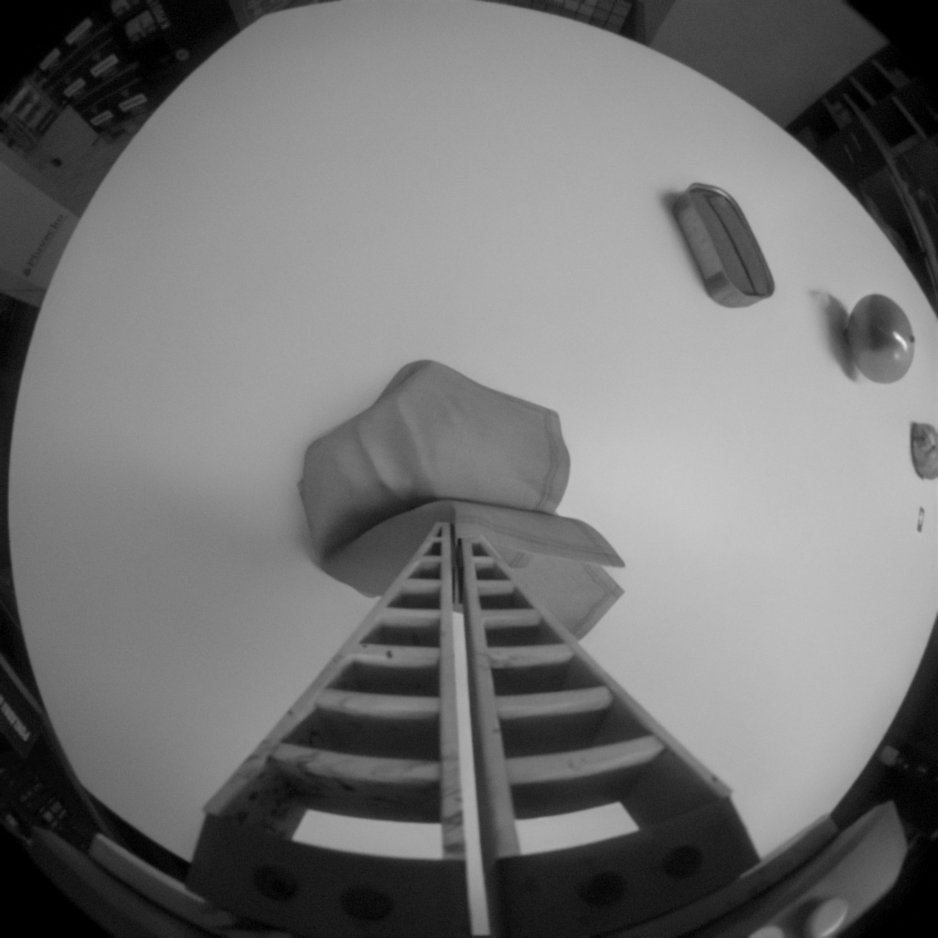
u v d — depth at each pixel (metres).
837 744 0.275
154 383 0.200
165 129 0.186
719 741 0.242
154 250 0.195
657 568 0.230
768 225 0.239
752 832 0.264
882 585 0.265
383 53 0.206
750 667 0.241
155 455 0.201
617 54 0.226
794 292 0.241
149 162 0.187
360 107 0.207
